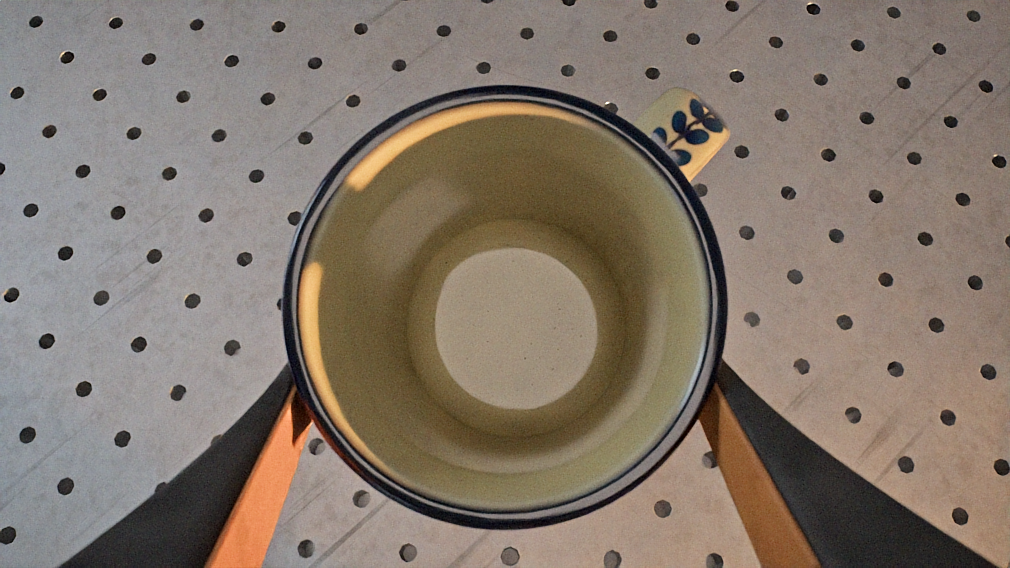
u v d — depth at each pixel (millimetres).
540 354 251
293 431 159
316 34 368
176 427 313
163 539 117
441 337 252
